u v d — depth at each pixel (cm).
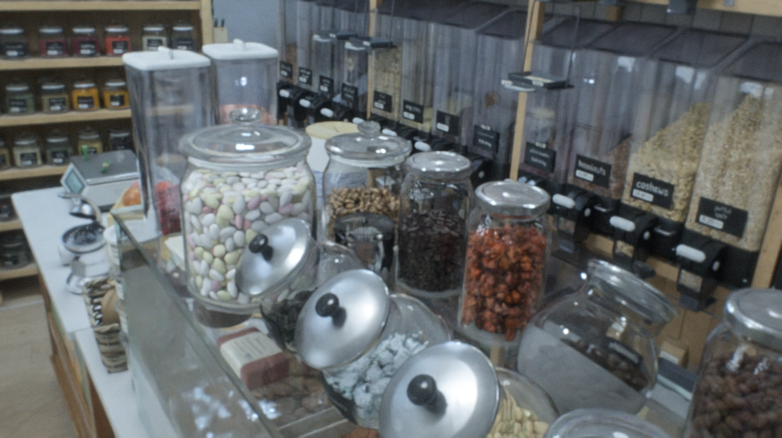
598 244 219.1
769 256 175.5
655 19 236.8
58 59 316.7
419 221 99.4
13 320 328.0
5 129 341.7
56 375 269.5
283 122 377.5
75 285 187.3
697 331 247.6
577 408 70.0
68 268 202.5
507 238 83.5
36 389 279.5
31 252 359.8
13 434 254.1
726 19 217.3
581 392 71.5
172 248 108.0
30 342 311.1
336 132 123.6
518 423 64.0
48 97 322.2
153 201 114.9
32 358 299.6
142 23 352.8
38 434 254.6
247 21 379.5
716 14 219.6
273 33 388.4
